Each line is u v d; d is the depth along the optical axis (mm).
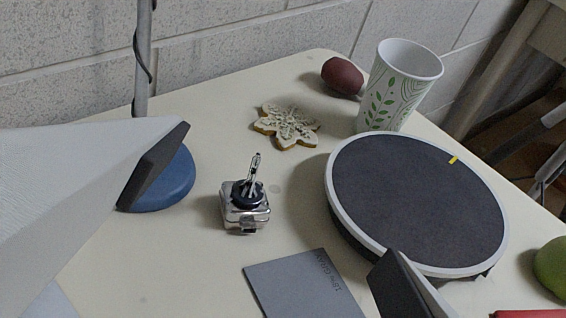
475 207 524
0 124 509
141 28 392
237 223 484
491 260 479
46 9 457
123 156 54
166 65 602
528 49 1545
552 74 2005
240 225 483
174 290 436
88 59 528
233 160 557
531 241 572
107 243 453
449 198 525
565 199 1536
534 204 616
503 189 623
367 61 924
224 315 431
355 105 675
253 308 441
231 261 469
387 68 546
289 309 444
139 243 461
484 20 1152
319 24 747
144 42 401
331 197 490
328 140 615
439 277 461
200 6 573
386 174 529
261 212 480
